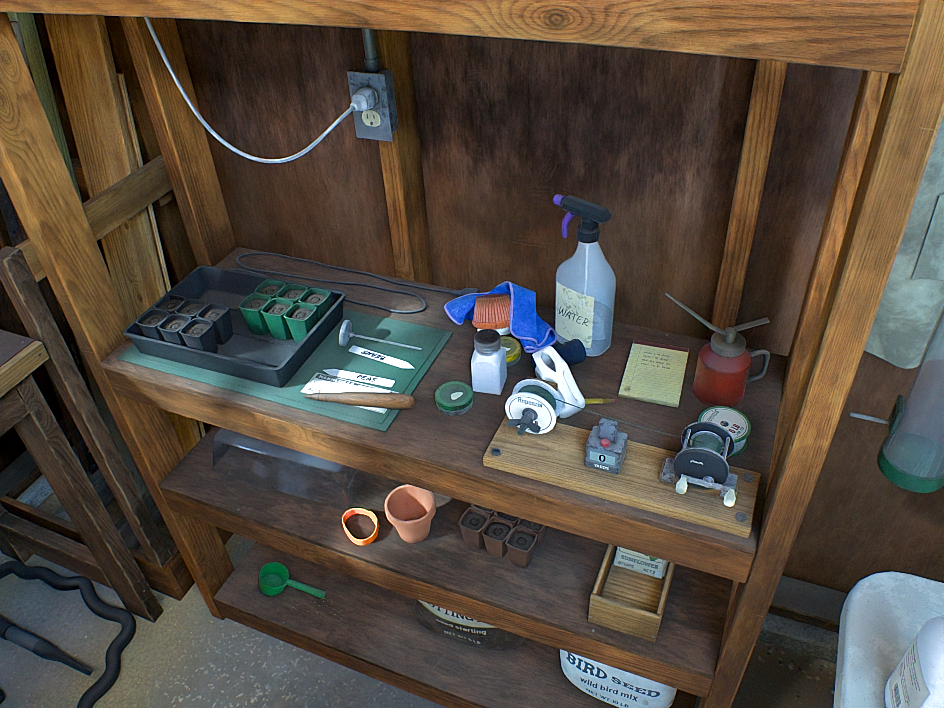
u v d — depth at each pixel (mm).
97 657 1740
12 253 1233
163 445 1478
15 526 1830
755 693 1595
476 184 1399
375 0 682
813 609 1635
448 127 1349
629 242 1345
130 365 1271
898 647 890
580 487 999
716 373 1079
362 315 1341
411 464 1098
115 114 1418
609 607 1160
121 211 1427
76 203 1169
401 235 1430
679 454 924
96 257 1229
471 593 1261
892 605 934
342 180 1520
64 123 1746
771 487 921
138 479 1997
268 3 727
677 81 1140
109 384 1317
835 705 867
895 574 969
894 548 1529
